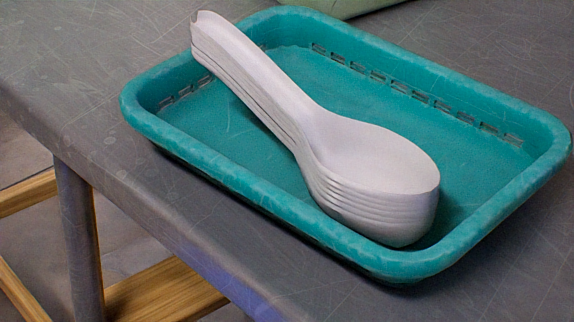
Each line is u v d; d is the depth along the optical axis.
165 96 0.509
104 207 1.571
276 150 0.498
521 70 0.559
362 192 0.420
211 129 0.512
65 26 0.598
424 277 0.416
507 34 0.589
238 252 0.443
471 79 0.496
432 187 0.432
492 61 0.566
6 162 1.662
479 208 0.421
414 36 0.588
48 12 0.611
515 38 0.586
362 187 0.420
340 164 0.459
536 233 0.453
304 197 0.469
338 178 0.425
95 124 0.520
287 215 0.424
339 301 0.420
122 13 0.610
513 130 0.482
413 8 0.614
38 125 0.534
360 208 0.426
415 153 0.442
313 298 0.421
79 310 0.803
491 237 0.451
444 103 0.505
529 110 0.475
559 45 0.579
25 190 1.326
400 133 0.508
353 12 0.595
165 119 0.511
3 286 1.195
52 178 1.345
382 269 0.399
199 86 0.525
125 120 0.485
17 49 0.578
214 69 0.473
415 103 0.516
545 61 0.566
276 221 0.455
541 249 0.444
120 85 0.548
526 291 0.424
